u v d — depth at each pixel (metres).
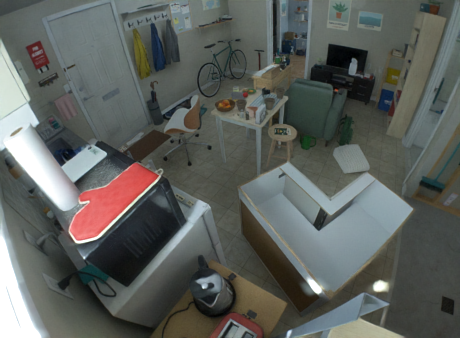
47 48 1.825
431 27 1.630
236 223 2.038
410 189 1.908
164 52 3.277
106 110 2.810
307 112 2.521
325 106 2.326
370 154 2.537
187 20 3.362
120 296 0.600
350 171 2.277
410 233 1.670
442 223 1.655
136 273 0.630
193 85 4.165
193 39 3.680
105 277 0.635
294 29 6.067
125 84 2.920
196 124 2.475
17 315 0.233
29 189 1.140
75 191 0.572
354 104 3.520
